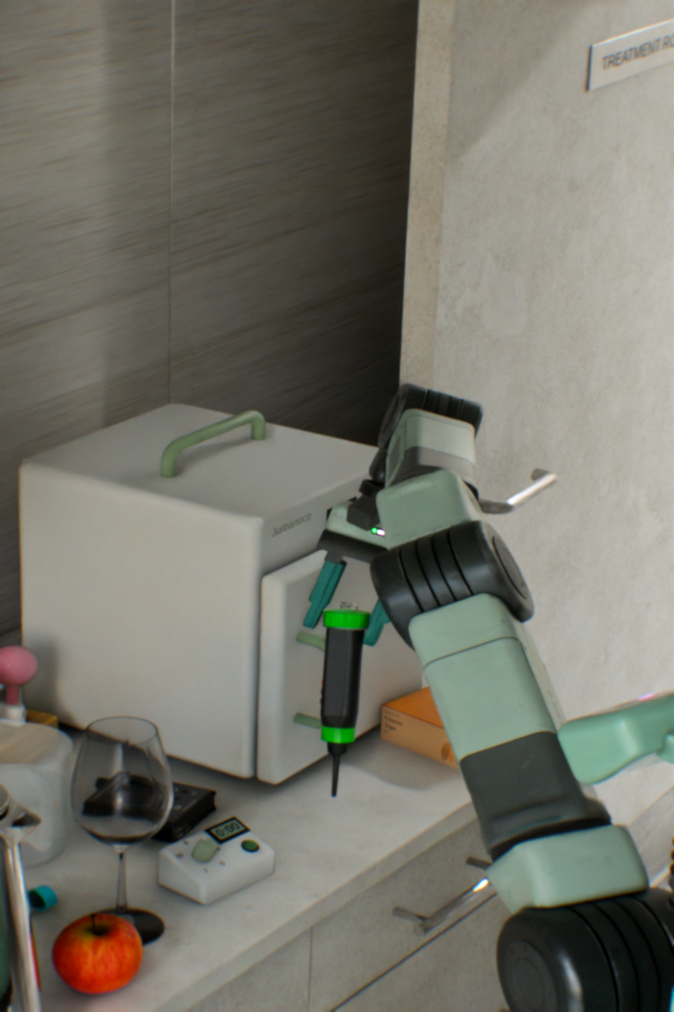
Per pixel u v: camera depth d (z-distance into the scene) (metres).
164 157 2.690
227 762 2.498
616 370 3.270
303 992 2.375
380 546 2.305
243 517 2.380
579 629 3.400
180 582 2.443
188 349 2.822
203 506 2.403
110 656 2.529
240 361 2.914
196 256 2.787
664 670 3.723
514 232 2.908
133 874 2.337
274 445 2.564
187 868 2.288
